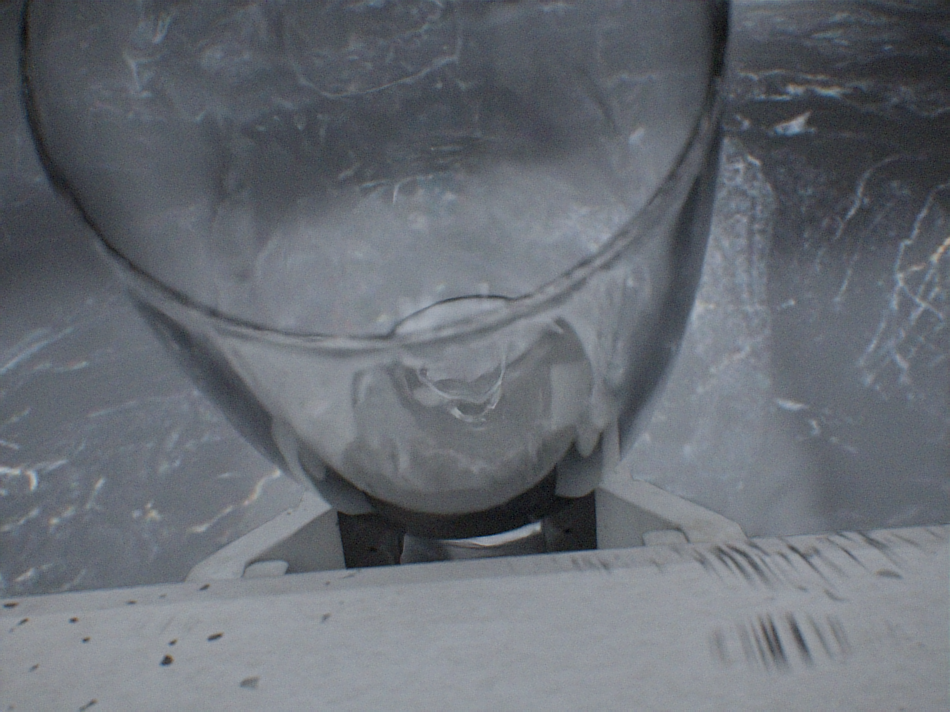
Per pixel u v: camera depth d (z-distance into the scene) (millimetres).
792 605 78
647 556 89
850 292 201
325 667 76
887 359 196
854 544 87
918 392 194
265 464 198
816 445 192
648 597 81
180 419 202
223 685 75
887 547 86
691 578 83
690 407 196
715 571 84
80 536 196
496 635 78
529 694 70
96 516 197
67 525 197
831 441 192
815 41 219
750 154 212
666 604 80
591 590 83
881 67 216
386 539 127
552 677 72
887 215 205
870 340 197
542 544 190
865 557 84
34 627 86
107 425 203
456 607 82
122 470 200
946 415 192
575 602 81
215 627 83
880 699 66
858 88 214
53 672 79
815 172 209
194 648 80
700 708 67
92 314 211
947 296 199
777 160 211
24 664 80
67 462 201
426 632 79
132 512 197
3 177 222
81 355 208
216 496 197
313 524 120
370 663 76
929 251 202
